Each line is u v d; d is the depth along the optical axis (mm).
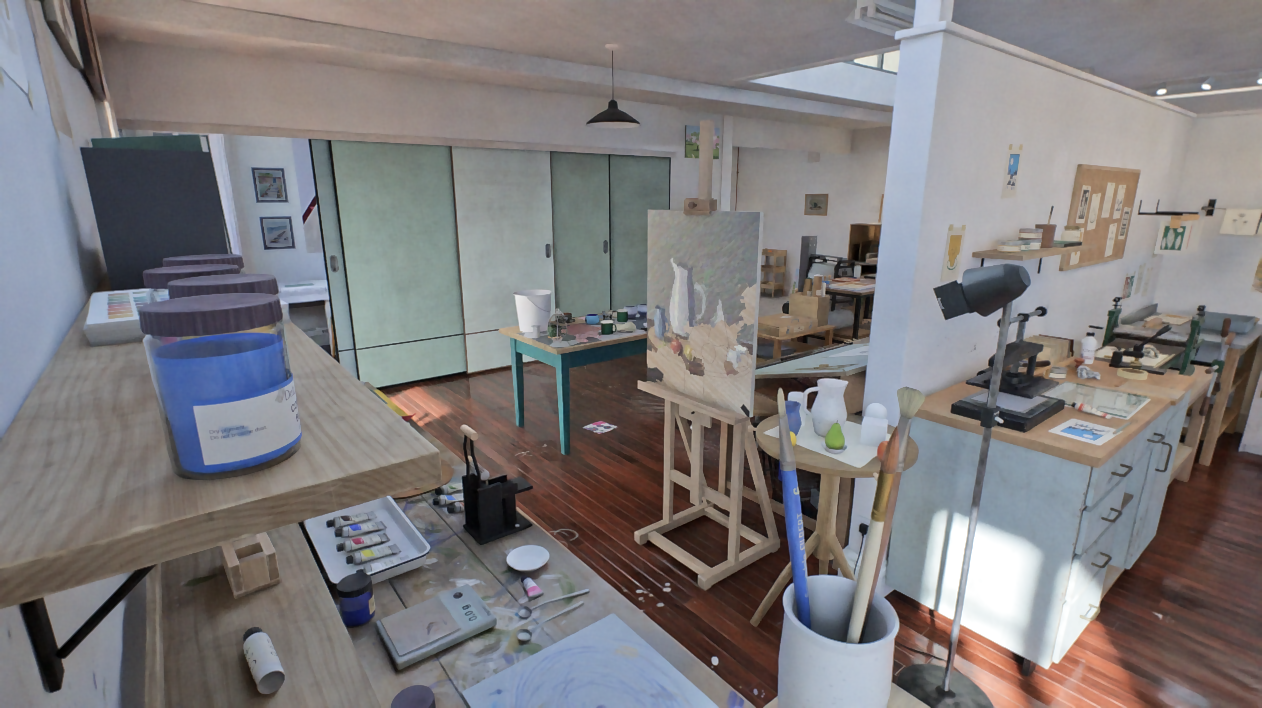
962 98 2153
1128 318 4072
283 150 6342
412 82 4858
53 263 750
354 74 4591
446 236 5381
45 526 300
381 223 5017
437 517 1459
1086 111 2928
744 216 2253
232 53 4110
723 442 3175
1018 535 2064
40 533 293
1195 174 4278
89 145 1560
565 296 6292
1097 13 3290
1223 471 3690
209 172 1027
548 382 5518
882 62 6306
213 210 1041
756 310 2289
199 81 4031
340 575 1232
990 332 2738
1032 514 2018
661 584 2628
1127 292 4053
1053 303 3187
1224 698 2022
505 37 3740
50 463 371
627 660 998
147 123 3938
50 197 826
